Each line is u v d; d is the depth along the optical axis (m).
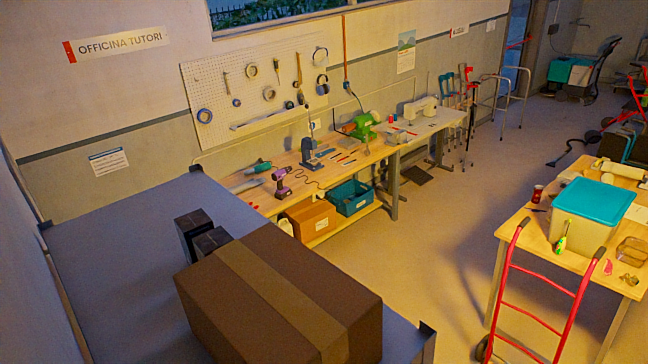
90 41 2.304
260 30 2.981
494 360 2.640
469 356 2.677
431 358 0.677
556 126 5.718
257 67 3.028
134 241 0.953
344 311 0.548
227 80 2.938
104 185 2.636
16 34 2.082
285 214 3.608
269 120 3.318
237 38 2.900
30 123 2.253
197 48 2.731
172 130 2.814
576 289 3.112
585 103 6.262
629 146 3.434
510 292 3.130
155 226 1.001
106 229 1.005
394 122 4.338
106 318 0.751
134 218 1.040
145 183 2.817
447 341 2.788
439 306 3.058
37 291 0.552
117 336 0.713
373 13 3.716
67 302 0.937
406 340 0.662
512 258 3.456
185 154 2.943
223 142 3.098
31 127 2.262
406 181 4.697
